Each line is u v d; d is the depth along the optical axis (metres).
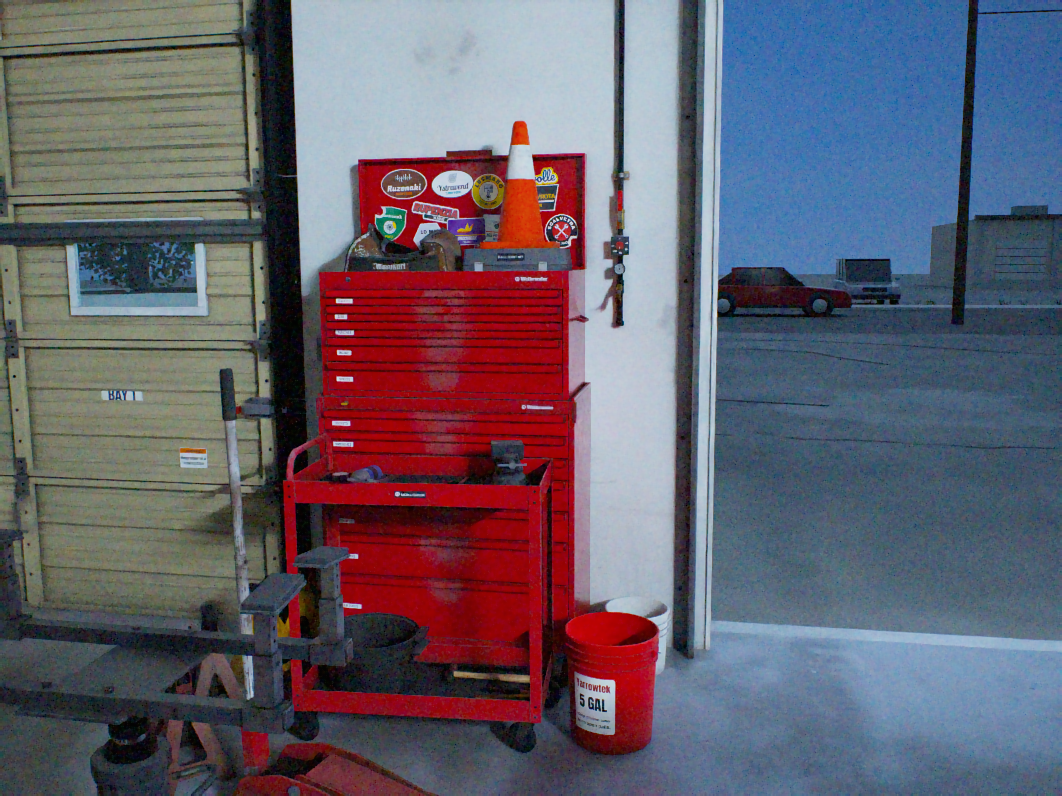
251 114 3.840
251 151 3.861
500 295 3.269
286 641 1.842
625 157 3.649
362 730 3.188
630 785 2.839
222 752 2.892
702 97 3.436
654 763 2.964
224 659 3.213
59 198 4.050
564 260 3.429
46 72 4.039
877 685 3.500
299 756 2.805
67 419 4.243
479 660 3.400
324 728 3.202
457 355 3.354
